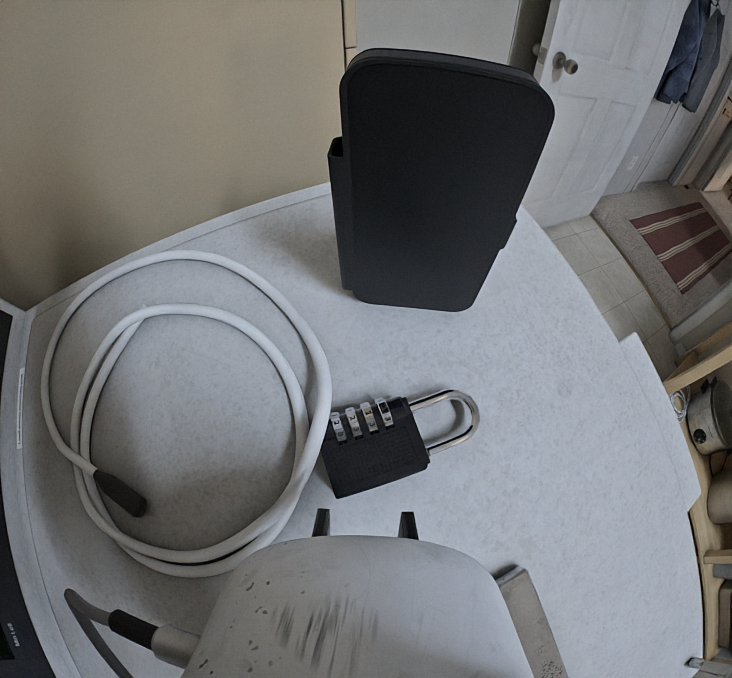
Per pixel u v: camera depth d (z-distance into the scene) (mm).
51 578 114
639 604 102
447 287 185
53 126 177
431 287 187
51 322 217
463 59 83
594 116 854
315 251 235
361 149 112
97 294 227
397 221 144
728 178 1766
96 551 134
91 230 300
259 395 187
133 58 172
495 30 650
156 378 192
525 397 180
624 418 168
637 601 104
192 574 130
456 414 178
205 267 233
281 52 230
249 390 188
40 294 323
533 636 103
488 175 113
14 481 166
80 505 148
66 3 88
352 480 149
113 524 141
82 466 149
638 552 122
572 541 136
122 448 169
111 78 177
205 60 209
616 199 1656
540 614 109
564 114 825
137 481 160
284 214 254
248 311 213
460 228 142
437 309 207
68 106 172
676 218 1618
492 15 601
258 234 245
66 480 155
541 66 645
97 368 193
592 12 453
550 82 692
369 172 122
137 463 165
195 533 148
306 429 171
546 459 162
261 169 344
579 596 117
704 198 1832
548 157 1008
